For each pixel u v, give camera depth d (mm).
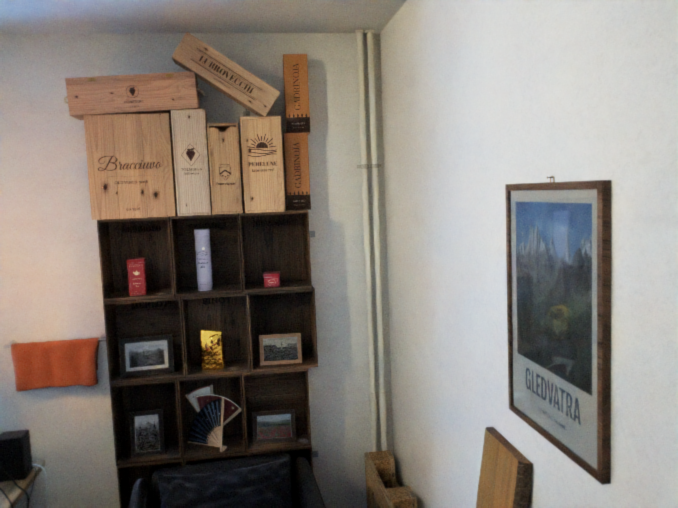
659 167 931
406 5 2261
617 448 1081
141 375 2535
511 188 1410
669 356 932
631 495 1048
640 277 991
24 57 2496
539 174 1312
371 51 2657
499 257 1546
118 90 2368
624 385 1050
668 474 950
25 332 2593
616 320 1063
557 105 1222
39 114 2524
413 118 2250
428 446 2291
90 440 2676
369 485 2698
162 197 2432
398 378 2714
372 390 2798
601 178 1085
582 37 1120
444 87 1891
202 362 2572
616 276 1056
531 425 1376
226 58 2426
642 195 975
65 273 2596
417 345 2368
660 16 911
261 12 2329
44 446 2648
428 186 2112
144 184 2417
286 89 2566
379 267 2751
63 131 2544
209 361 2567
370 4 2284
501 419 1590
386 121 2673
